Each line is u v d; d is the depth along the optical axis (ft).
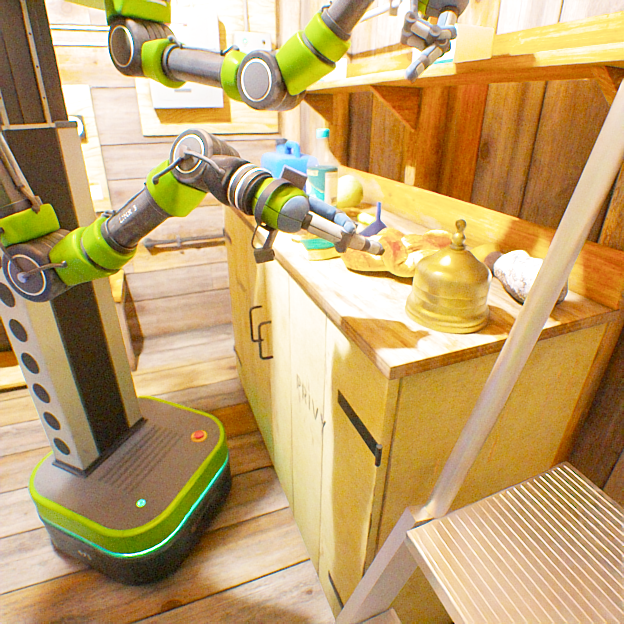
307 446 3.009
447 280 1.739
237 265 4.641
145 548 3.205
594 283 2.112
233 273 5.004
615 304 2.021
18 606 3.291
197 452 3.878
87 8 5.188
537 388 2.128
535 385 2.107
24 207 1.921
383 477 1.949
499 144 2.989
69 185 2.973
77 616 3.247
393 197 3.845
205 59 2.492
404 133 4.094
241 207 1.594
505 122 2.900
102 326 3.519
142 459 3.772
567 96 2.418
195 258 7.256
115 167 6.157
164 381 6.275
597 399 2.557
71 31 5.240
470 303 1.764
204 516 3.835
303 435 3.067
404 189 3.653
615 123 0.955
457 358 1.697
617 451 2.469
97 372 3.550
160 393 6.006
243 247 4.137
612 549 1.273
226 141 6.625
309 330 2.531
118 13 2.558
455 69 2.130
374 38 4.293
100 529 3.113
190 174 1.627
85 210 3.155
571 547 1.284
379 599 1.592
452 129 3.434
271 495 4.424
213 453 3.875
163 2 2.689
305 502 3.357
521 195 2.883
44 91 2.655
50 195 2.845
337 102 4.984
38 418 5.441
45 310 2.966
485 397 1.245
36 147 2.679
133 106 5.902
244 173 1.561
